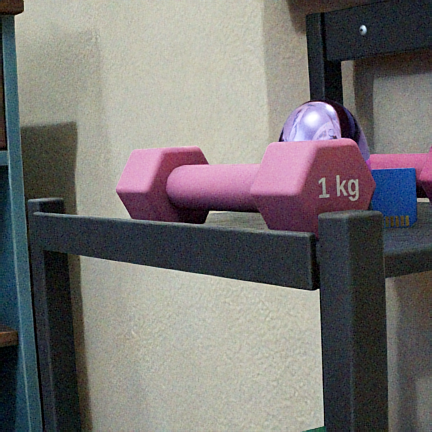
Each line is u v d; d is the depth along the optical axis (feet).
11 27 3.793
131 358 3.925
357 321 1.296
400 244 1.486
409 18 2.277
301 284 1.354
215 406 3.419
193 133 3.384
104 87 3.916
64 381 2.190
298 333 2.979
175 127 3.481
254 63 3.047
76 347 4.368
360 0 2.608
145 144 3.673
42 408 4.790
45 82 4.404
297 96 2.882
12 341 3.878
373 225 1.304
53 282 2.169
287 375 3.045
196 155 2.001
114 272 3.981
